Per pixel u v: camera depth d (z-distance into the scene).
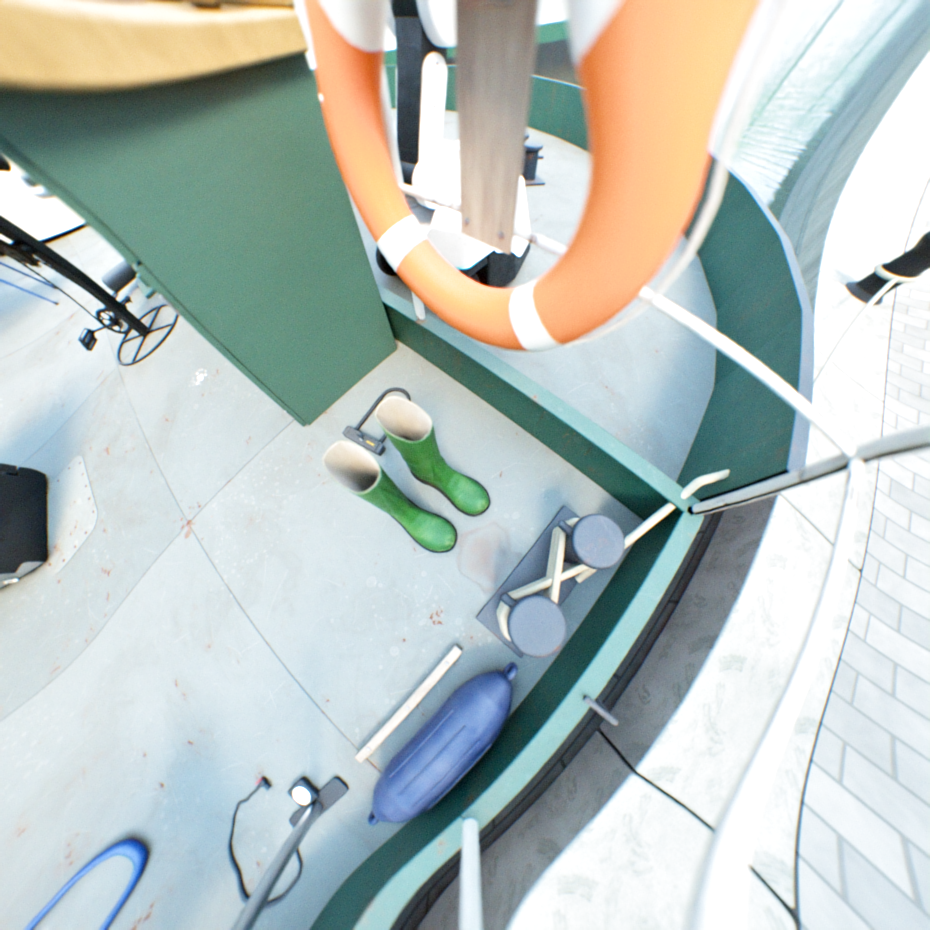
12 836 0.555
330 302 0.734
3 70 0.218
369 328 0.907
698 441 0.880
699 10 0.118
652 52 0.130
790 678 0.205
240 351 0.625
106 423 1.039
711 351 1.061
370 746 0.623
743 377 0.799
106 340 1.260
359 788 0.603
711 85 0.133
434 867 0.391
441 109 0.604
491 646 0.730
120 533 0.856
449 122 2.139
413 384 1.025
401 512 0.716
